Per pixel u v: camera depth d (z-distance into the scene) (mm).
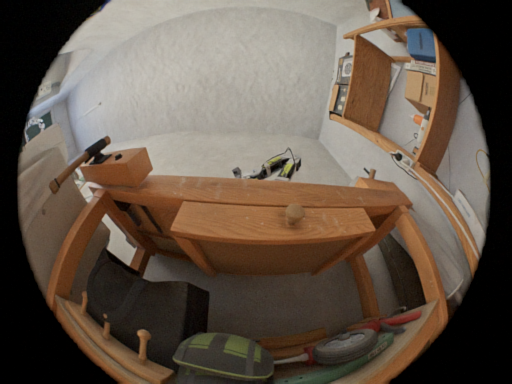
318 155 1709
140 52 929
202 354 77
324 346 101
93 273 103
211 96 1734
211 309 412
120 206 302
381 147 493
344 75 735
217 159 1420
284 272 409
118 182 234
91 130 1613
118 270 179
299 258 314
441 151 198
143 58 1039
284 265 349
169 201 267
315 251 288
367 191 331
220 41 1137
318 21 772
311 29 918
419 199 454
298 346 206
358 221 241
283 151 1677
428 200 368
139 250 418
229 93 1724
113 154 235
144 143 1778
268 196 286
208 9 664
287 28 969
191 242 224
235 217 239
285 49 1231
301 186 322
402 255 422
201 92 1675
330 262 337
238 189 297
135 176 236
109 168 205
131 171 221
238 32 1045
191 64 1343
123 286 162
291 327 358
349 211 265
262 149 1663
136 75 1219
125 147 1731
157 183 291
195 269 556
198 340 107
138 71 1180
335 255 326
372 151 983
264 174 725
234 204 268
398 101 521
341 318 349
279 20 875
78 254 104
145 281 165
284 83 1612
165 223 421
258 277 562
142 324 103
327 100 1715
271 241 211
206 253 293
